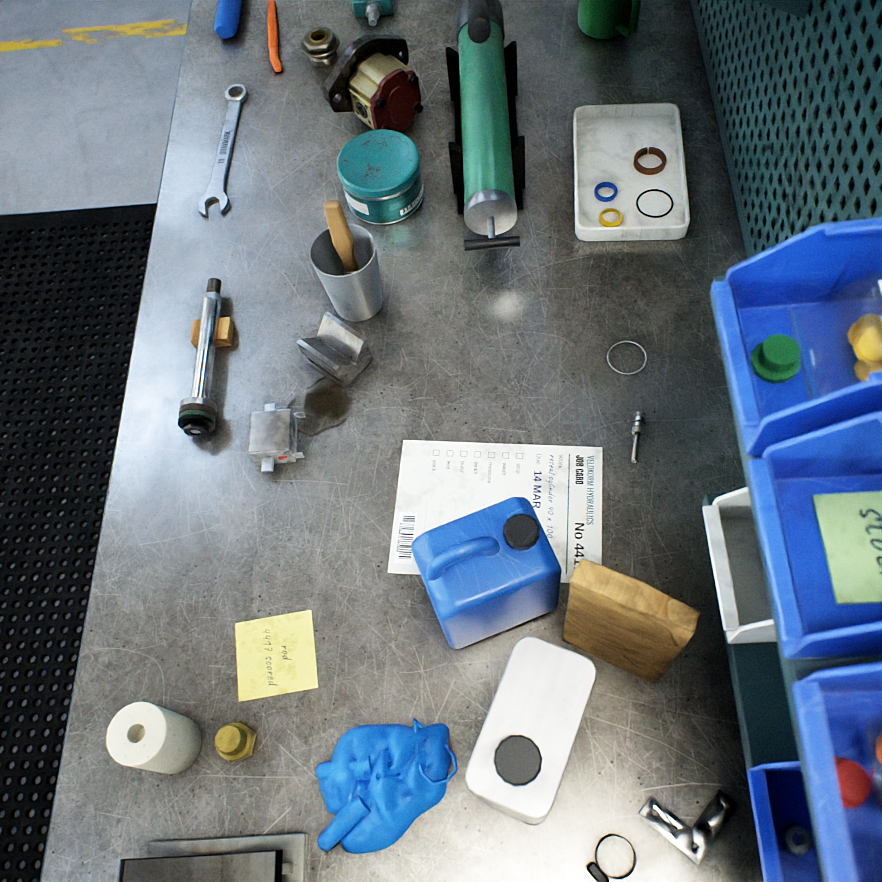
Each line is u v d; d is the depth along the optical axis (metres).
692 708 0.747
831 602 0.425
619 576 0.604
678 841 0.698
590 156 1.039
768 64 0.845
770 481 0.425
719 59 1.022
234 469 0.897
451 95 1.092
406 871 0.711
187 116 1.142
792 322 0.499
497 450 0.877
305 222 1.040
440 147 1.074
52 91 2.540
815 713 0.375
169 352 0.972
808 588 0.430
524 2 1.181
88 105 2.498
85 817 0.754
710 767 0.724
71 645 1.755
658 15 1.144
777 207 0.844
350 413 0.914
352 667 0.792
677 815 0.710
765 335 0.498
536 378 0.912
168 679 0.803
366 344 0.910
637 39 1.127
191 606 0.833
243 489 0.885
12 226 2.300
